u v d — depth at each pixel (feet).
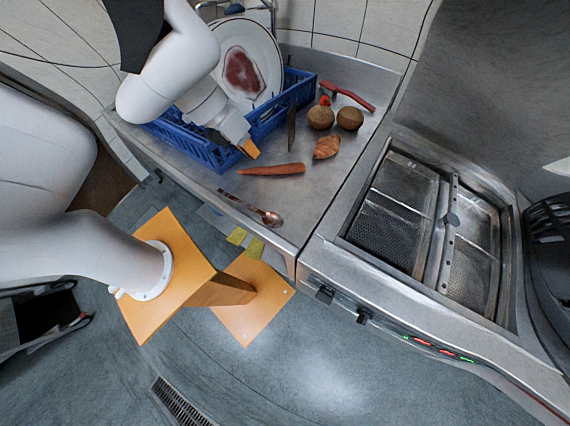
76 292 2.770
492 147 1.455
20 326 2.466
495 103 1.100
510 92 0.924
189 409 2.070
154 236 1.093
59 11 1.714
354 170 1.506
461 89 1.284
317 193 1.347
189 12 0.299
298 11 1.645
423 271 1.278
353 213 1.355
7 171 0.278
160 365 2.459
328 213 1.268
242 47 1.257
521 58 0.801
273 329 3.118
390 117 2.039
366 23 1.464
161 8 0.251
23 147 0.287
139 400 2.019
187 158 1.478
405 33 1.341
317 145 1.501
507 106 1.013
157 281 0.907
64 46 1.766
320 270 1.056
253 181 1.374
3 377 2.188
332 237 1.173
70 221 0.382
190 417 1.997
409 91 1.627
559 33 0.737
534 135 1.000
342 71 2.034
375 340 3.075
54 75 1.784
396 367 2.791
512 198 1.492
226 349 2.860
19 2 1.629
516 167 1.341
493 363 0.714
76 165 0.361
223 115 0.872
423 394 2.395
